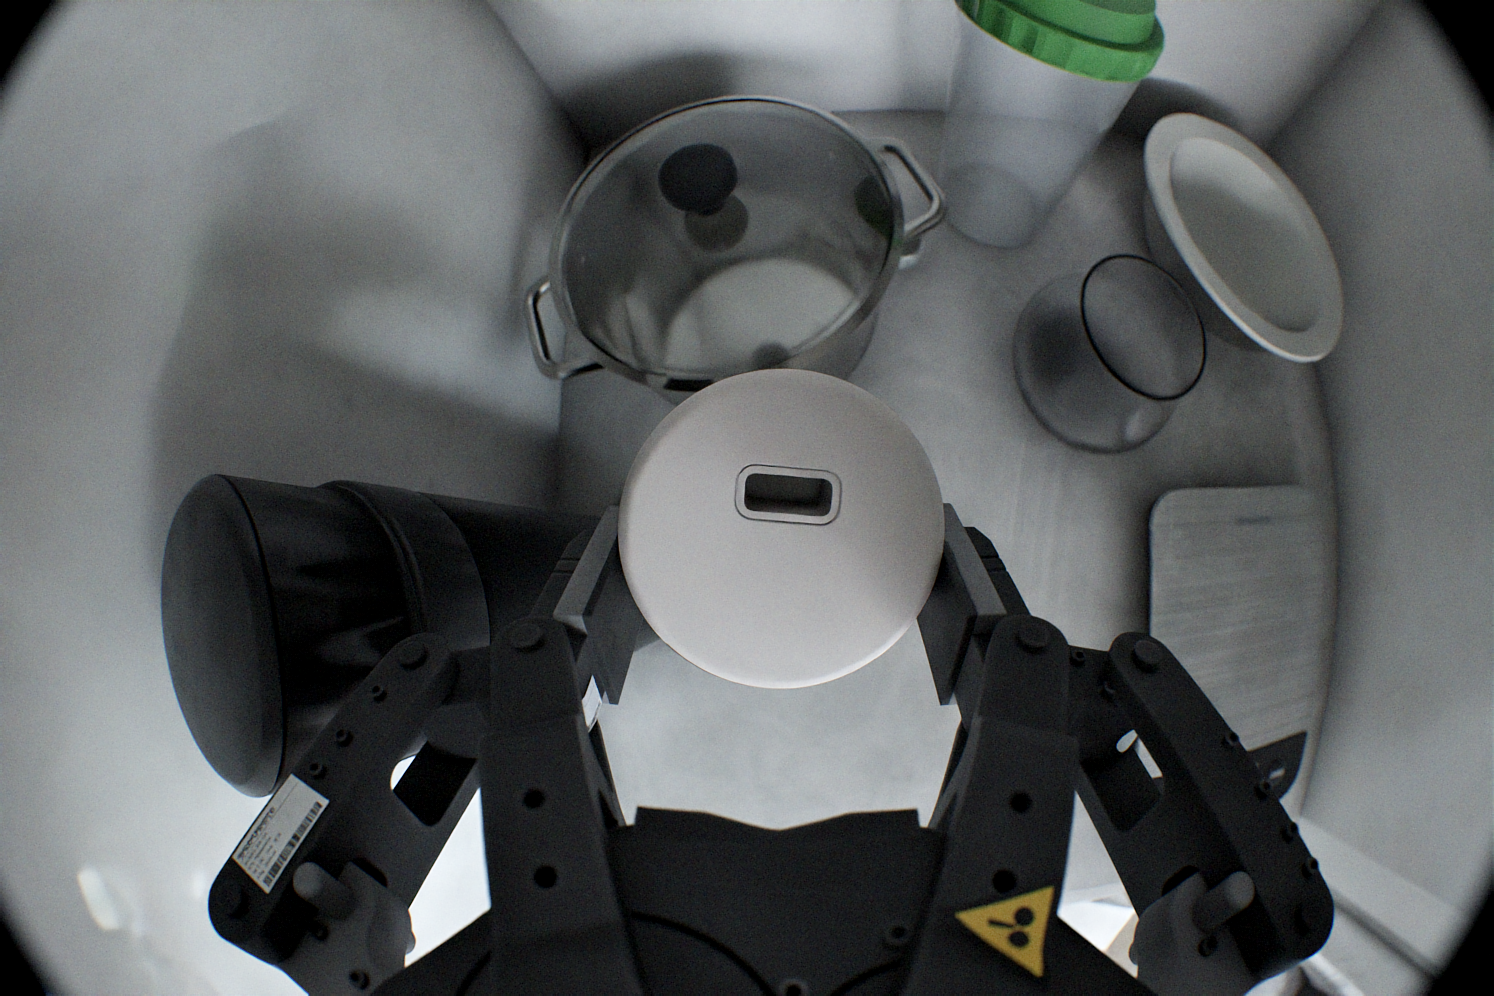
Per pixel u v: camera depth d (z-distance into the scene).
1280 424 0.226
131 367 0.068
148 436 0.076
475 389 0.233
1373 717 0.139
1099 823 0.058
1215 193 0.213
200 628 0.061
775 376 0.082
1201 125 0.183
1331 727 0.182
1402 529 0.137
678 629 0.089
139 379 0.071
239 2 0.054
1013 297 0.271
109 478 0.063
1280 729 0.191
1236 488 0.216
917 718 0.262
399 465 0.184
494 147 0.225
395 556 0.092
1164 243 0.206
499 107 0.221
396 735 0.057
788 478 0.099
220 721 0.059
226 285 0.097
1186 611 0.218
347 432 0.156
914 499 0.084
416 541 0.098
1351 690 0.170
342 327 0.149
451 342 0.213
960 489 0.269
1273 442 0.227
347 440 0.156
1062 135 0.270
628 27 0.224
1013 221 0.274
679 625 0.089
